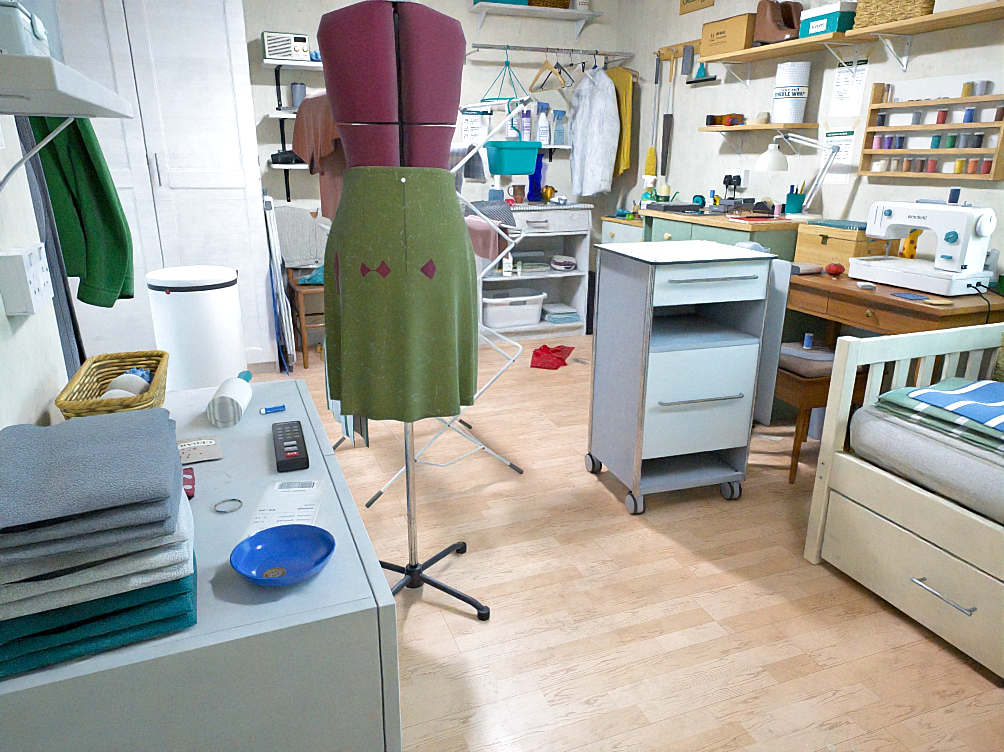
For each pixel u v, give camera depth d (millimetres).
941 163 2679
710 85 3831
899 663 1747
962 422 1747
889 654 1777
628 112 4291
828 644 1807
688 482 2420
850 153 3048
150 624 672
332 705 735
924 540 1804
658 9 4190
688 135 4046
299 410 1255
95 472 662
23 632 624
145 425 761
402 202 1584
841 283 2532
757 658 1754
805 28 2954
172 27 3296
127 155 3371
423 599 1967
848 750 1495
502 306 4515
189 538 717
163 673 658
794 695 1639
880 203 2519
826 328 3230
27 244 1117
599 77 4287
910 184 2808
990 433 1686
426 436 3077
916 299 2260
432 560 2058
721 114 3773
